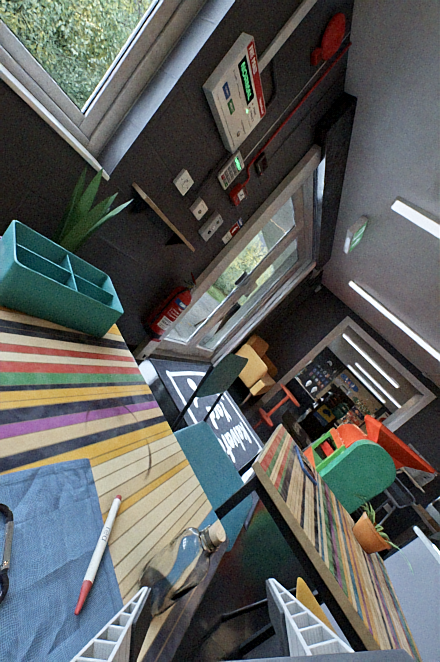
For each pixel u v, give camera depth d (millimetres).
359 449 2479
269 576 1485
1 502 197
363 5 1129
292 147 1561
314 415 7076
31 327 352
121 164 991
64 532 216
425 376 3611
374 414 8897
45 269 394
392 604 699
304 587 922
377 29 1151
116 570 228
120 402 390
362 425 8990
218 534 218
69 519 225
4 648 151
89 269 500
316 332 4461
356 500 2436
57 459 255
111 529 249
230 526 833
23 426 251
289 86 1239
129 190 1085
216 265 1833
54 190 907
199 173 1254
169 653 216
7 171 790
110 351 466
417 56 1102
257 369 3464
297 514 617
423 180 1501
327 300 4481
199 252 1691
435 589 1259
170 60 956
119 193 1066
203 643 943
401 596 1332
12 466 220
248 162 1413
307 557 597
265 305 3512
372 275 2841
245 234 1786
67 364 357
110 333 511
